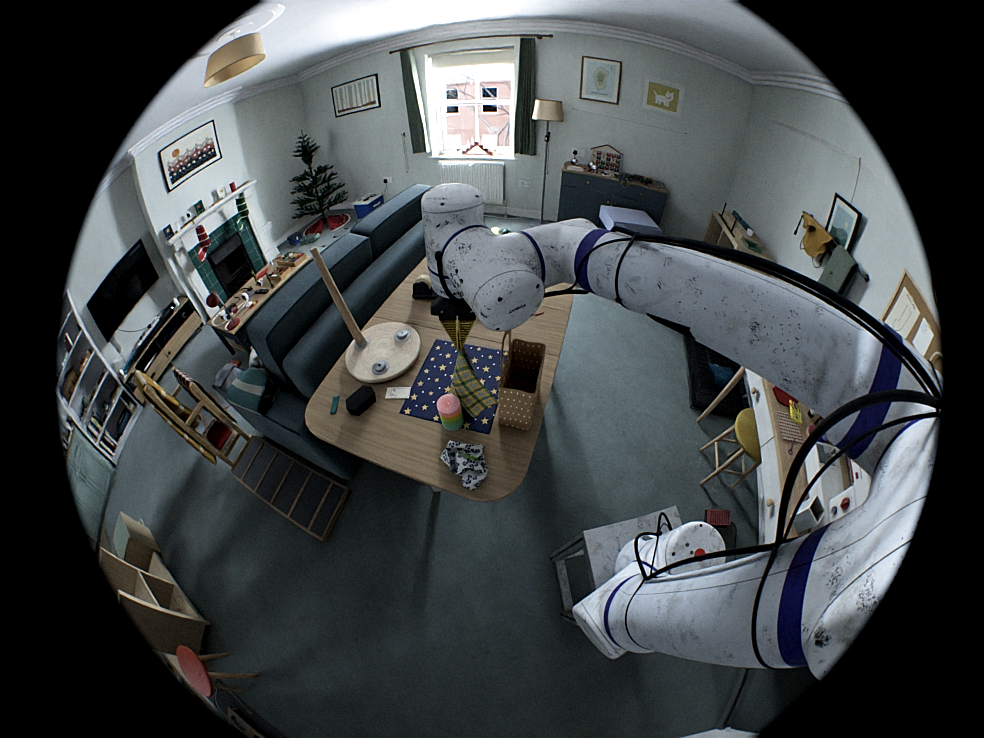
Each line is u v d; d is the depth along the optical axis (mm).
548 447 1689
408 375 1064
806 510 598
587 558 764
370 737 635
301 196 3579
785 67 565
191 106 973
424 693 869
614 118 2312
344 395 1010
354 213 3930
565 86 2189
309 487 1447
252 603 1016
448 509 1473
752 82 1264
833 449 672
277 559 1216
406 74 2264
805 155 980
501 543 1366
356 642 1005
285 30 691
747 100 1485
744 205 2087
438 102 2732
